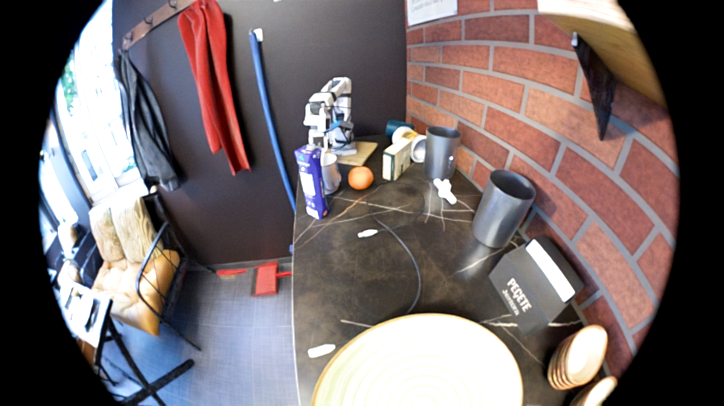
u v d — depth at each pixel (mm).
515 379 105
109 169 646
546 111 233
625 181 101
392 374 156
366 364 166
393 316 262
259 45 576
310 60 666
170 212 898
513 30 225
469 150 504
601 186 148
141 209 703
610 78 73
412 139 593
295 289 307
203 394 495
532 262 225
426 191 503
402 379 150
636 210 81
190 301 1017
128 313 449
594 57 61
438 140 476
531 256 234
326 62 685
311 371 196
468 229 387
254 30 532
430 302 273
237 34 519
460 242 362
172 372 441
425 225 409
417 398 128
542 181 278
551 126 232
